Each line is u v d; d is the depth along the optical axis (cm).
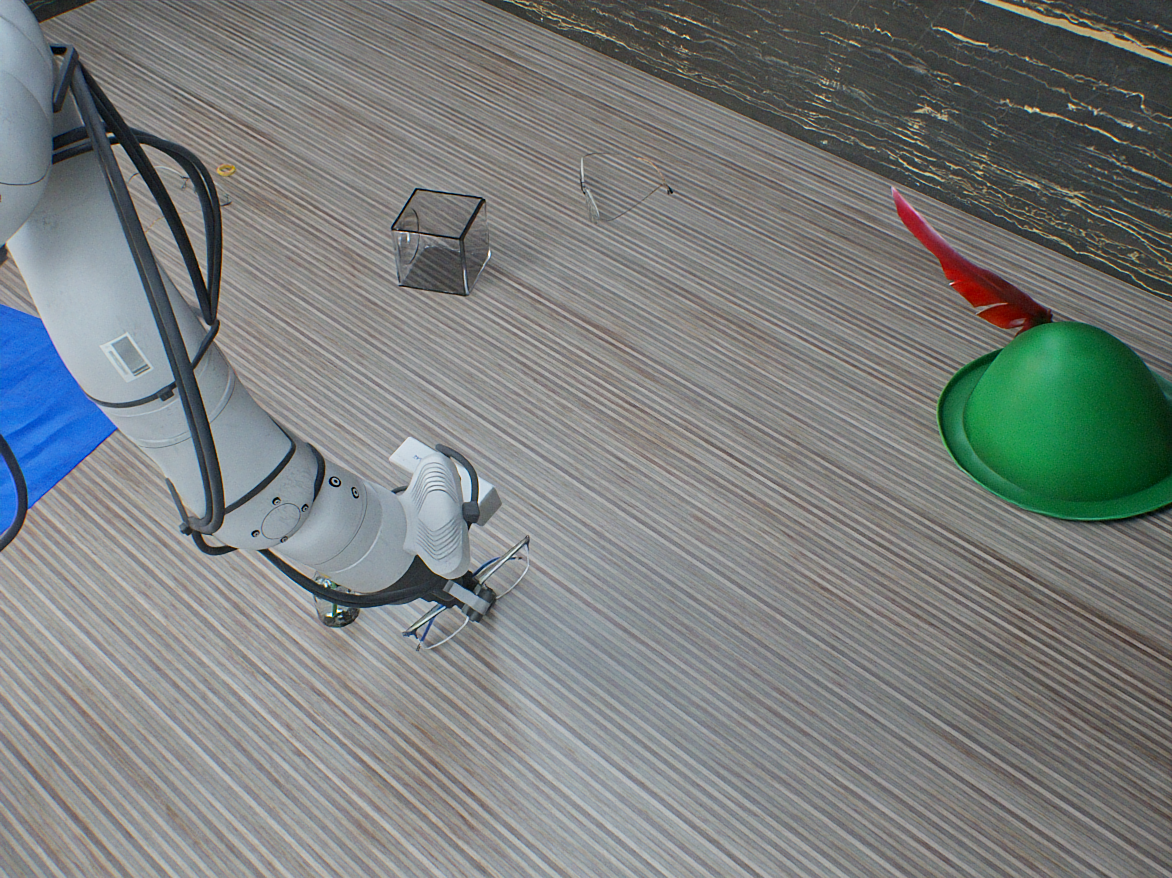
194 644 108.7
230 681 106.1
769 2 154.4
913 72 145.9
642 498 119.8
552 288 142.0
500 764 100.3
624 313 138.8
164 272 67.5
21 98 52.1
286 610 111.1
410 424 127.1
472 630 109.4
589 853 95.0
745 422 126.8
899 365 132.4
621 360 133.5
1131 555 114.3
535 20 184.1
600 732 102.2
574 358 133.8
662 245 147.3
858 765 99.9
